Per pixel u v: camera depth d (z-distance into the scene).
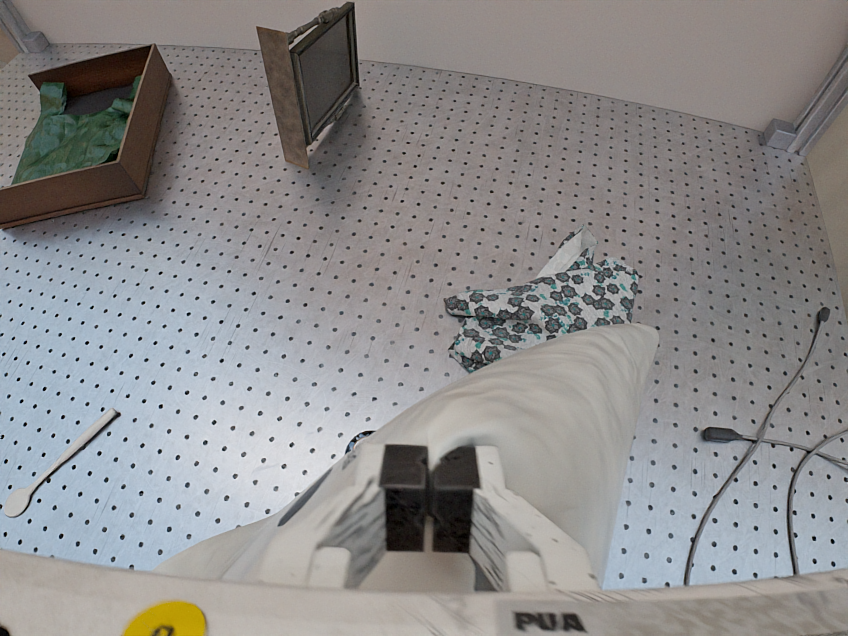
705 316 0.583
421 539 0.094
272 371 0.555
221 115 0.784
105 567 0.058
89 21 0.881
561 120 0.763
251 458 0.506
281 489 0.490
